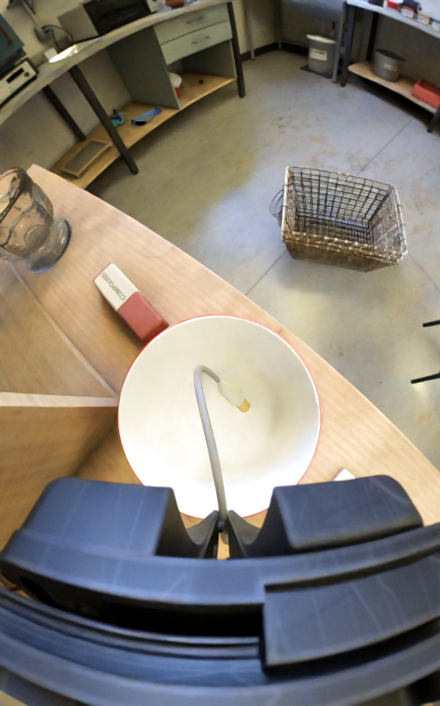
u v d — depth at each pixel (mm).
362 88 1242
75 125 1145
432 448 978
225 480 214
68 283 300
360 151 1182
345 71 1090
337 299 1125
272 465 203
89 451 260
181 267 276
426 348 1032
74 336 289
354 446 231
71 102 1006
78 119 1155
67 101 980
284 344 174
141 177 1379
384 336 1074
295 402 198
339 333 1109
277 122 1291
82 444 234
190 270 274
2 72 384
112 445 267
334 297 1128
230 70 1111
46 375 276
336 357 1101
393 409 1035
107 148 1228
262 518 236
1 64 344
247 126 1318
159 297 276
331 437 235
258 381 243
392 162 1143
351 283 1121
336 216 1116
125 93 1206
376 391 1057
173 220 1297
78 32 485
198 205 1286
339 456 232
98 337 283
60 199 326
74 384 268
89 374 266
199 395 140
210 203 1276
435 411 995
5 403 118
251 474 212
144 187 1362
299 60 1378
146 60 821
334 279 1136
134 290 256
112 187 1407
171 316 272
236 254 1220
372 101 1213
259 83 1376
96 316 287
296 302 1153
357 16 578
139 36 632
